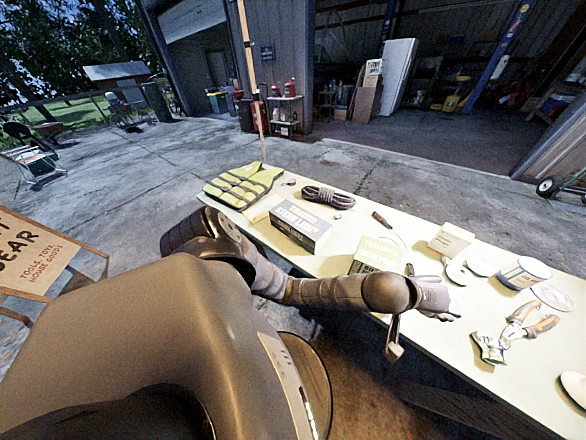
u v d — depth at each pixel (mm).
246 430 75
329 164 2821
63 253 1357
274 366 149
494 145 3061
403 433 762
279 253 667
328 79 6835
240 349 110
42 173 3640
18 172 3860
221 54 6966
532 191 2005
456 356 395
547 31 5359
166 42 5262
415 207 1933
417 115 4809
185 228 229
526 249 1425
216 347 100
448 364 389
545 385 340
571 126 1678
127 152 4143
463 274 509
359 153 3071
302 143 3591
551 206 1790
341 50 9474
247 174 1042
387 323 463
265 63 3497
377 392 877
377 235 694
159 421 60
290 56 3113
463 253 601
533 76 5467
